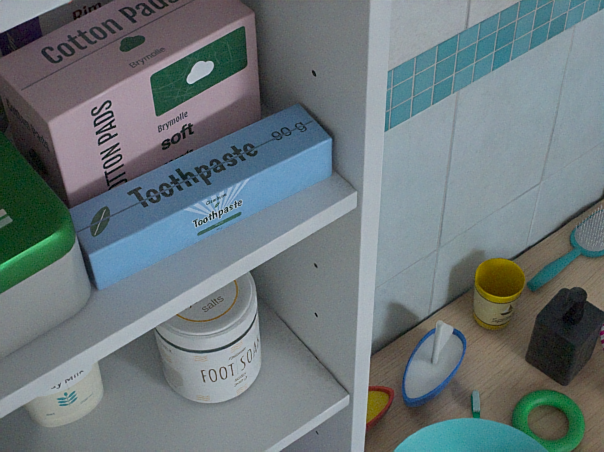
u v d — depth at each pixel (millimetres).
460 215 1420
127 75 614
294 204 672
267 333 910
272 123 671
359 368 838
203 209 635
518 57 1259
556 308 1426
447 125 1254
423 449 1352
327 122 669
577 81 1392
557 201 1596
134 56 625
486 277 1527
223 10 651
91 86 609
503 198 1471
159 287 632
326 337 853
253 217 666
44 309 595
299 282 844
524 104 1340
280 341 905
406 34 1087
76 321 617
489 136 1334
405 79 1138
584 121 1482
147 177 643
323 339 860
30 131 630
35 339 609
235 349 817
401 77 1130
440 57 1153
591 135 1526
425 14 1086
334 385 875
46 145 617
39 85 611
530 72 1299
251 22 654
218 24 642
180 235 639
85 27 644
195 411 861
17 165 597
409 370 1444
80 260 598
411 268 1427
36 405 824
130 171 662
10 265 554
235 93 685
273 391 872
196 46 634
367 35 579
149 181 641
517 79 1289
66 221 571
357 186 678
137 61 622
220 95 676
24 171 593
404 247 1377
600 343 1510
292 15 639
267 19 669
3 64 624
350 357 830
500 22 1184
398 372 1489
